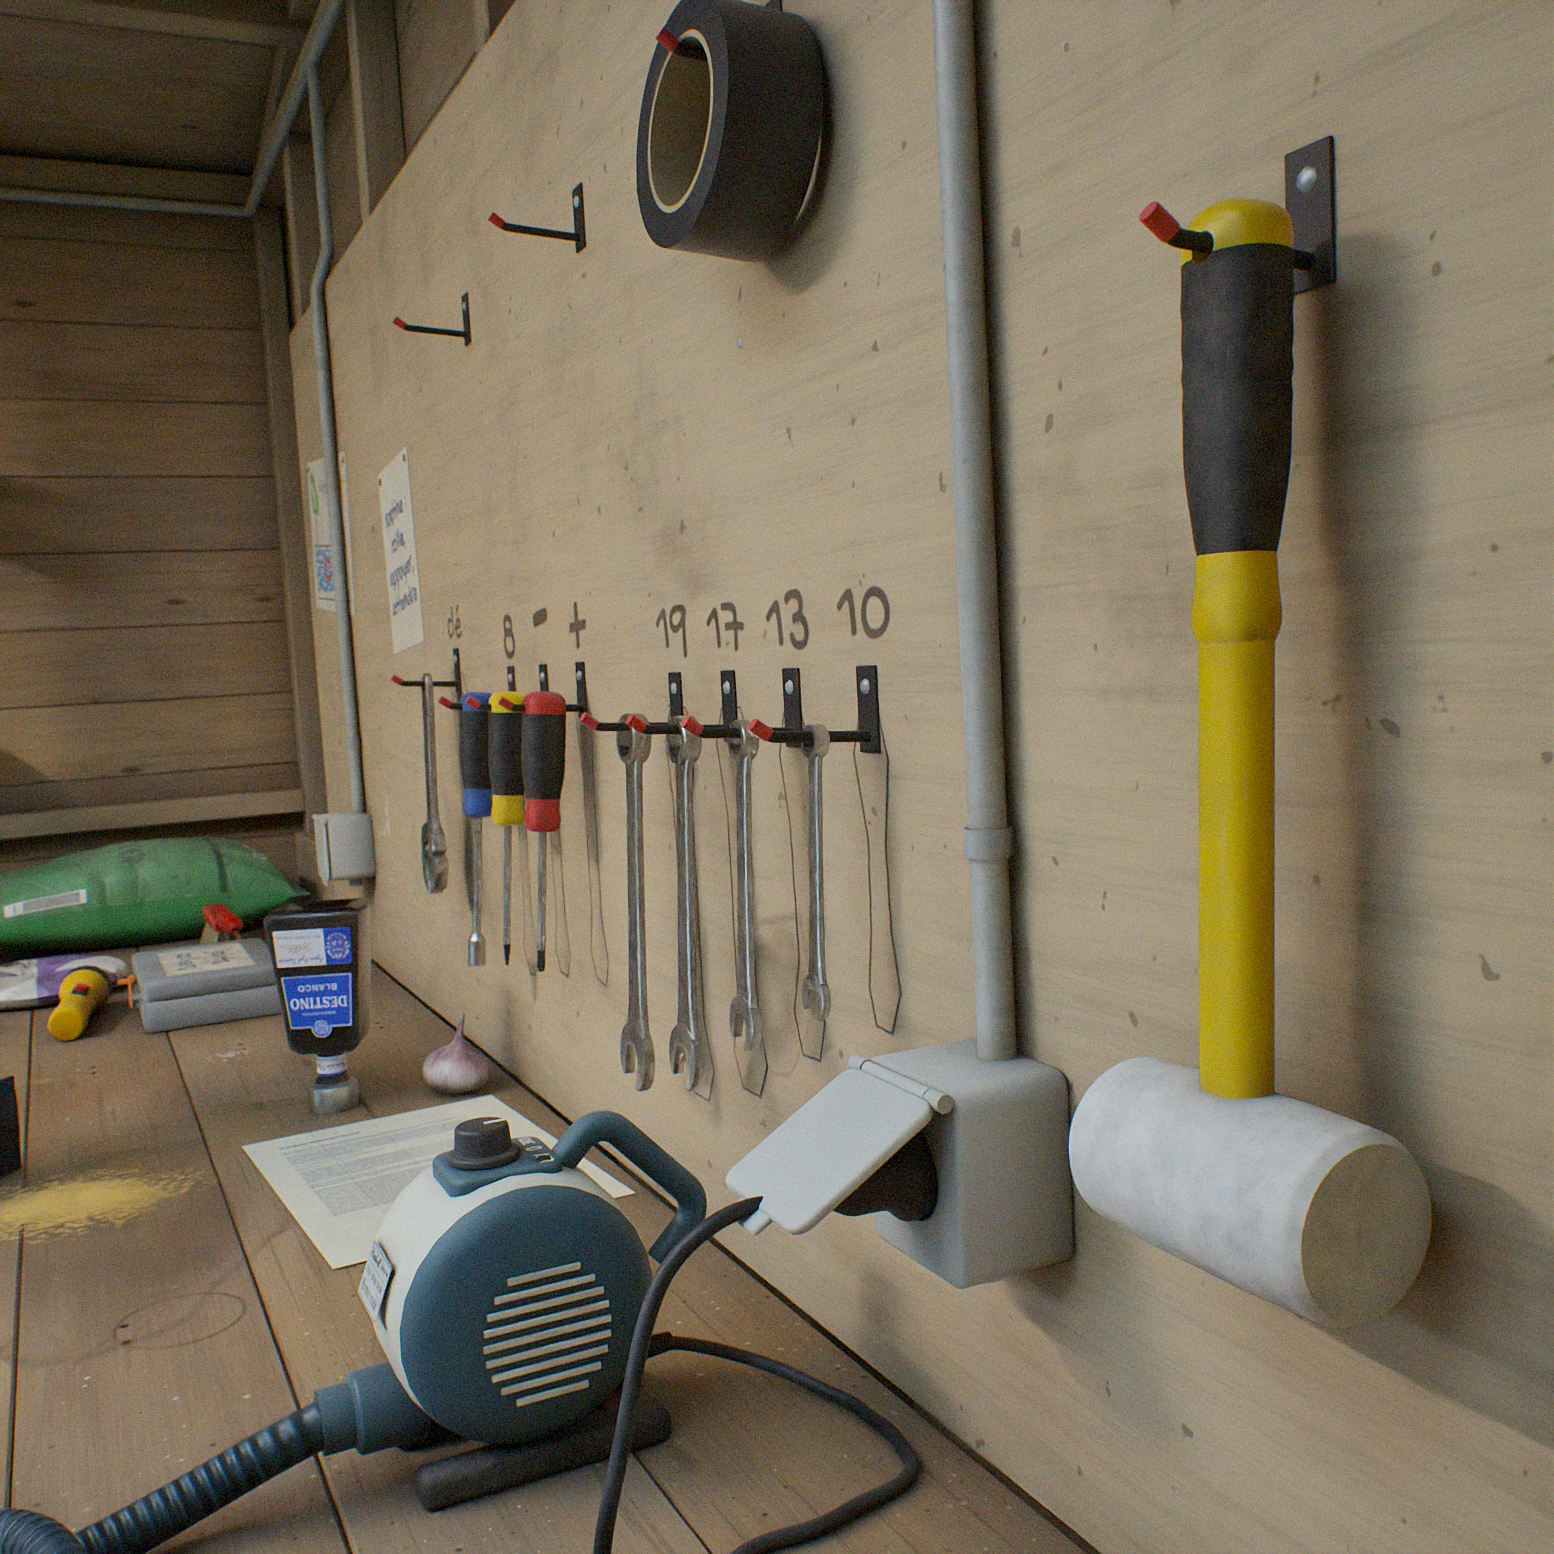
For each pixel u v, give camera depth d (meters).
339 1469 0.697
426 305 1.391
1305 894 0.468
